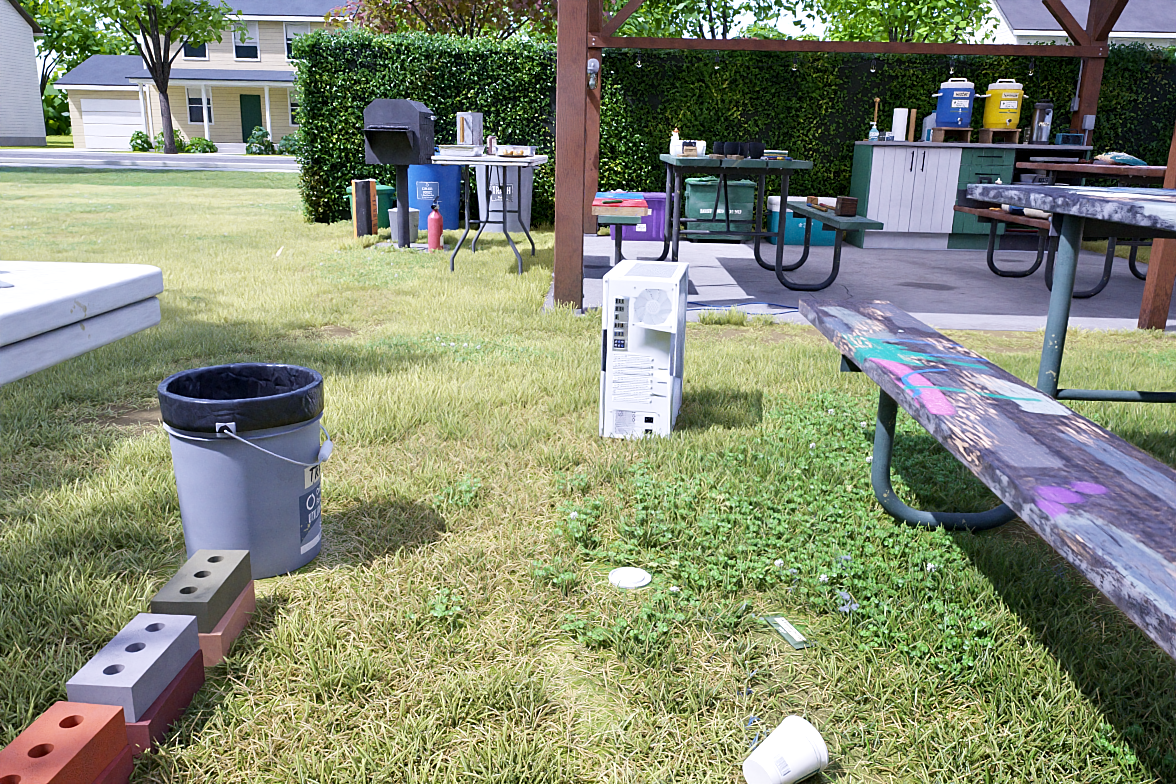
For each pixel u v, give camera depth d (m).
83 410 2.813
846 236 8.339
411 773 1.225
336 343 3.664
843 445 2.551
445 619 1.631
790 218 7.923
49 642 1.556
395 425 2.657
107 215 8.985
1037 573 1.821
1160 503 1.066
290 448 1.759
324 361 3.461
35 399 2.836
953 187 7.684
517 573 1.821
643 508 2.094
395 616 1.666
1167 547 0.947
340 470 2.340
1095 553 0.939
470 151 5.423
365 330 4.056
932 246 7.882
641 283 2.518
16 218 8.654
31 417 2.699
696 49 7.866
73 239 6.882
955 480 2.345
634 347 2.568
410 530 2.013
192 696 1.405
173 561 1.858
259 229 7.908
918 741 1.315
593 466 2.424
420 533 1.973
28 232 7.331
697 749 1.309
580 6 4.191
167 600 1.474
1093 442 1.285
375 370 3.268
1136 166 5.240
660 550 1.960
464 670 1.501
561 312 4.437
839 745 1.315
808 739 1.238
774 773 1.203
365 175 8.712
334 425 2.679
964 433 1.313
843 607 1.670
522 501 2.147
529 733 1.346
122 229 7.784
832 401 2.964
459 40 8.402
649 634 1.535
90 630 1.524
